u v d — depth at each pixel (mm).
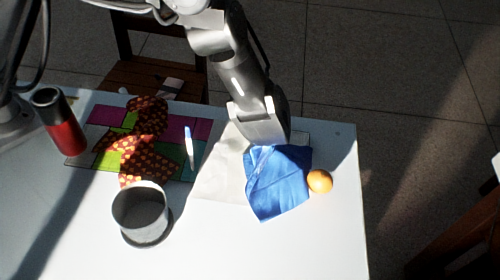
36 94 630
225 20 445
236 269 613
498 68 2205
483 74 2162
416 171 1687
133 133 728
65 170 717
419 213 1549
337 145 795
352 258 636
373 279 1362
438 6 2623
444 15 2550
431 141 1808
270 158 727
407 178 1660
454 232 1076
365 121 1870
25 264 600
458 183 1657
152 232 591
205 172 722
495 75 2162
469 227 1005
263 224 667
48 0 453
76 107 824
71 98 832
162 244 633
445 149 1780
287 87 2003
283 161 714
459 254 1120
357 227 674
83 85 1923
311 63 2144
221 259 622
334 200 707
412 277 1321
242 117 582
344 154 780
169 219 637
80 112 815
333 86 2027
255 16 2421
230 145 767
